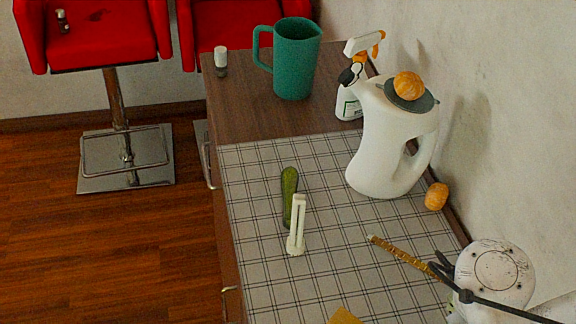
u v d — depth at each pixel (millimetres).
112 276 2095
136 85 2619
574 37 805
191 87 2693
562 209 873
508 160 998
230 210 1175
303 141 1338
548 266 925
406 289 1057
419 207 1204
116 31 1974
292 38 1439
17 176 2433
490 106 1033
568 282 882
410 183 1203
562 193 869
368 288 1054
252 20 2188
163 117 2752
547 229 915
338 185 1240
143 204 2350
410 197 1224
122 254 2166
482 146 1076
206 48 2037
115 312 1991
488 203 1079
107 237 2221
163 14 1898
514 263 556
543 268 938
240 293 1280
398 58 1414
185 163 2532
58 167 2481
